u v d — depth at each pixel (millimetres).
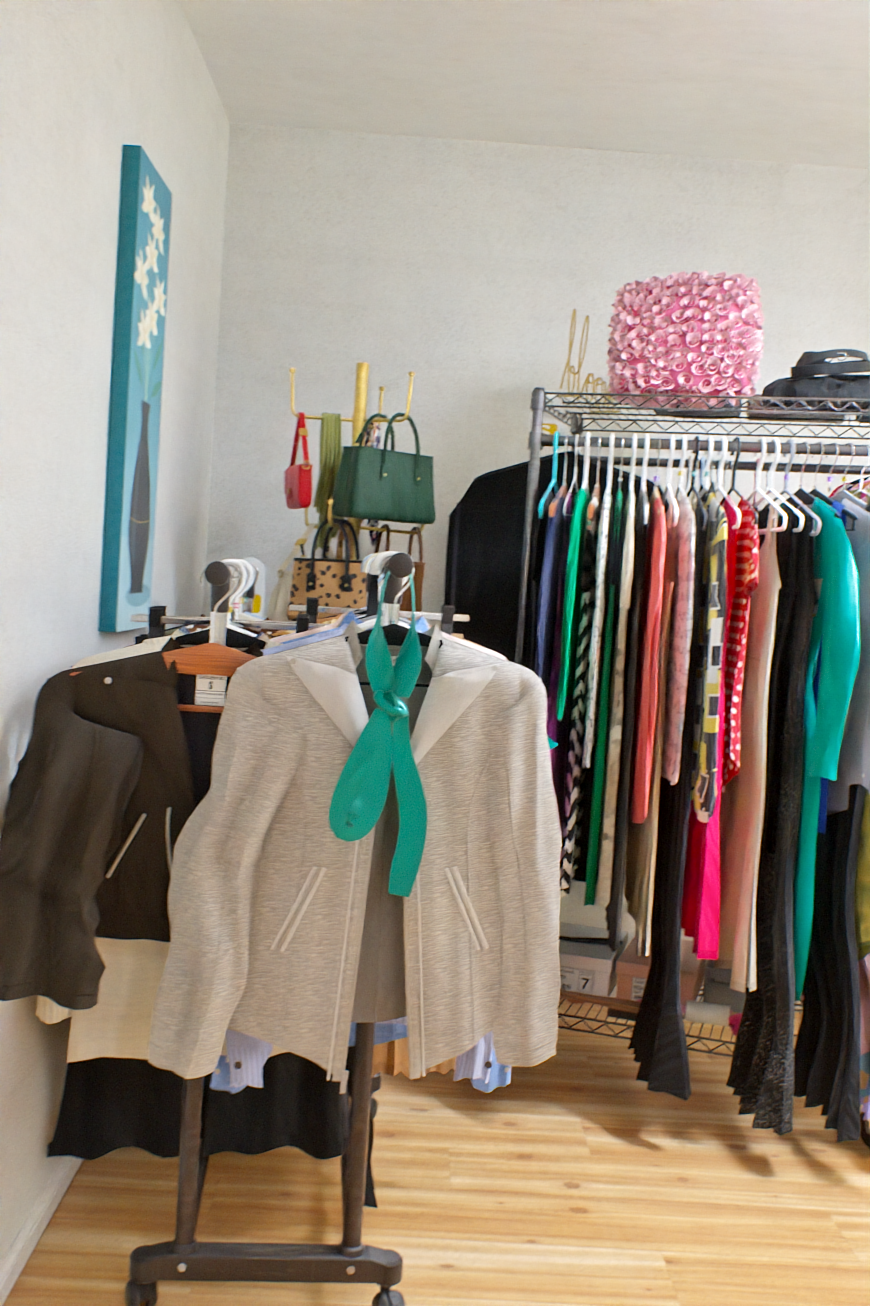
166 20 2753
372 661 1930
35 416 2000
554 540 2852
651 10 2760
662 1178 2702
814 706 2800
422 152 3665
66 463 2193
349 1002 1993
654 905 3086
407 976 2015
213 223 3499
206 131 3306
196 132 3172
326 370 3696
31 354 1960
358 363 3166
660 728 2819
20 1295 2132
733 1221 2538
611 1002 3084
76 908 1851
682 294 3052
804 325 3714
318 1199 2518
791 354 3718
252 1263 2090
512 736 2012
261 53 3134
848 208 3697
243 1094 2353
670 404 3031
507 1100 3050
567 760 3413
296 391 3698
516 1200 2566
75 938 1837
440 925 2013
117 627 2494
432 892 2005
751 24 2797
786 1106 2707
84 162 2186
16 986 1792
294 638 2274
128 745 1949
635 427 3722
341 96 3388
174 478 3172
